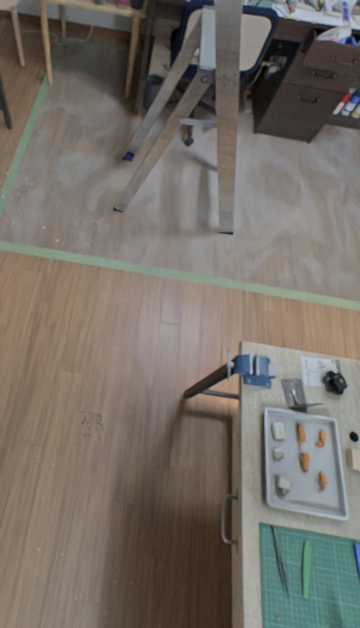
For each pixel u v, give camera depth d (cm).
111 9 190.2
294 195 214.4
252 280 186.3
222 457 148.2
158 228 195.9
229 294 181.7
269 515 77.9
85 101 235.8
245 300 180.9
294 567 74.1
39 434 146.5
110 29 264.1
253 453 83.1
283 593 72.1
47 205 196.7
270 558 74.4
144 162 163.6
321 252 197.7
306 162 227.4
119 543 132.6
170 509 138.6
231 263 189.8
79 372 158.8
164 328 171.0
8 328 164.9
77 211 196.5
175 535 135.1
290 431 85.6
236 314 177.1
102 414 151.9
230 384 161.8
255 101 242.9
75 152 215.3
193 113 221.7
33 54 253.0
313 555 75.3
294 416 87.1
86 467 142.6
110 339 166.5
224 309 177.8
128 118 231.9
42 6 196.7
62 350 162.4
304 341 173.7
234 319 175.9
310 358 94.2
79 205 198.4
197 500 140.7
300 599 71.9
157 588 127.8
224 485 143.7
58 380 156.5
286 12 171.7
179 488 142.0
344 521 78.6
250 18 159.4
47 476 140.1
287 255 195.0
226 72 118.4
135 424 151.2
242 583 72.7
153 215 199.4
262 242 197.4
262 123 225.1
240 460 83.1
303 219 206.9
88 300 174.1
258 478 80.9
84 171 209.4
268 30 163.4
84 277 179.3
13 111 226.5
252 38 167.1
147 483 141.9
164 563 131.0
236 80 120.3
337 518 76.8
